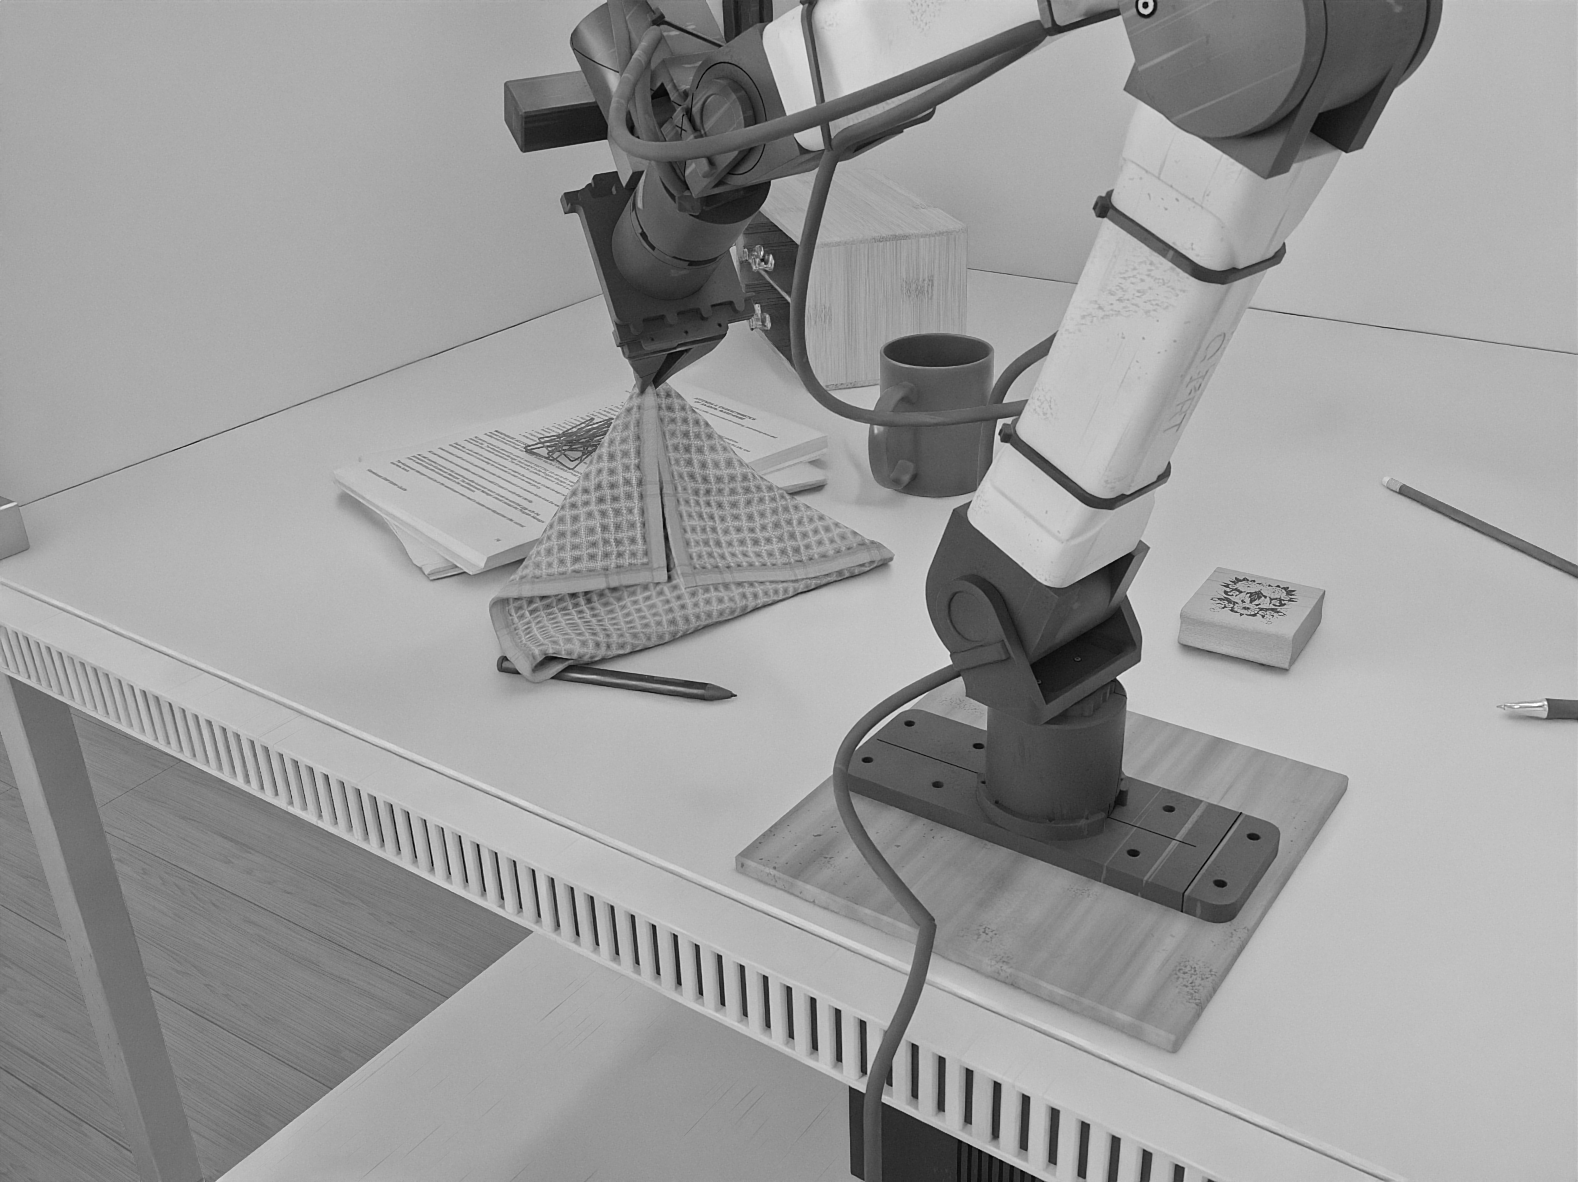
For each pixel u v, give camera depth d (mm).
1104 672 674
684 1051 1553
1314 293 1427
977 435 1069
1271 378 1286
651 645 888
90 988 1237
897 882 640
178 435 1217
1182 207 526
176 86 1145
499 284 1466
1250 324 1423
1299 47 460
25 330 1094
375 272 1340
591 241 812
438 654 897
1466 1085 570
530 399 1298
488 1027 1594
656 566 911
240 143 1201
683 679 861
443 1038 1581
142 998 1258
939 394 1045
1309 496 1062
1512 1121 553
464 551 981
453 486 1068
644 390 909
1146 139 522
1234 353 1348
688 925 672
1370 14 480
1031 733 665
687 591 905
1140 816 696
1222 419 1202
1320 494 1065
